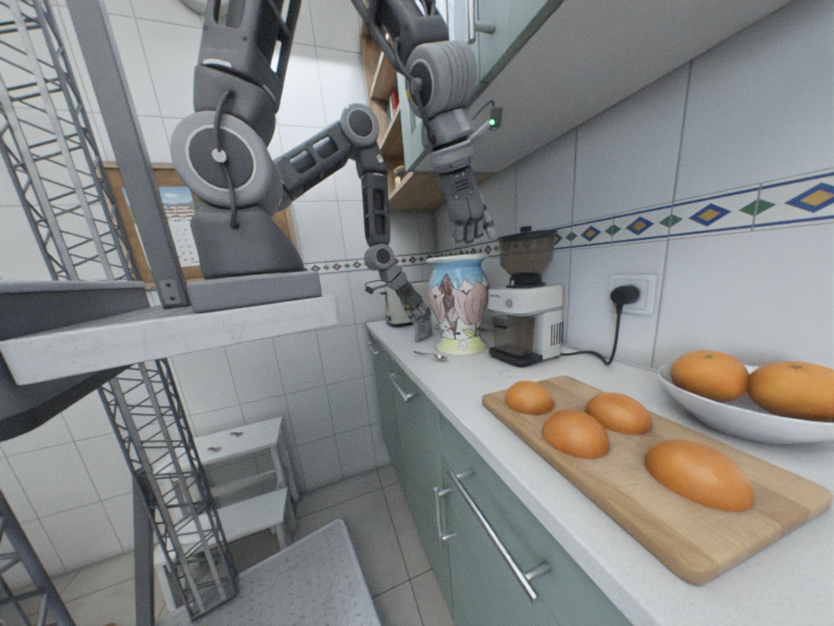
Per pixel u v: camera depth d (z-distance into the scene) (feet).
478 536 1.565
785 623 0.568
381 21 1.091
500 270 3.071
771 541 0.703
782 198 1.173
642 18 1.081
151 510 2.226
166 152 3.170
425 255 4.514
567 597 0.928
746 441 1.077
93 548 3.694
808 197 1.111
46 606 0.874
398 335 3.333
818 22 1.031
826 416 0.941
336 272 4.080
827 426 0.873
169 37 2.996
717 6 1.060
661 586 0.650
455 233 1.399
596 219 1.948
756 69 1.184
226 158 1.041
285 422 4.257
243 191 1.107
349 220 4.003
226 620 2.489
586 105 1.692
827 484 0.864
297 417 4.307
